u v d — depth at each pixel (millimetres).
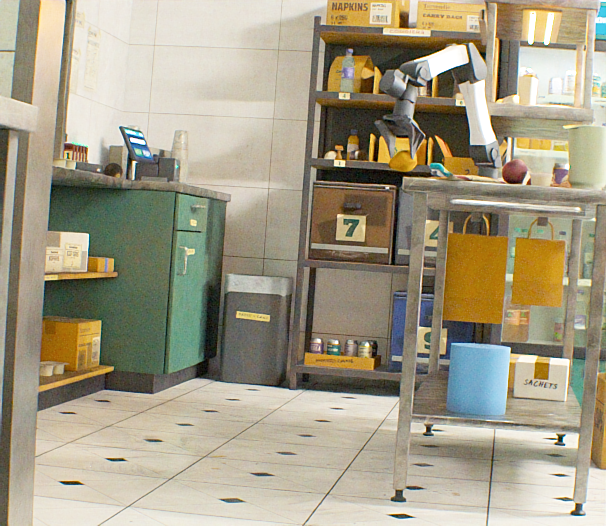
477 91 4116
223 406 5666
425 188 3727
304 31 6897
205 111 6976
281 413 5570
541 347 6142
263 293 6575
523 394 4350
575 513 3696
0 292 1970
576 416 3933
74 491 3585
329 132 6873
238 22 6946
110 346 5927
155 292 5894
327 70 6847
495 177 4194
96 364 5845
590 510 3787
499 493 3997
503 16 4648
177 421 5110
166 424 5007
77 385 5542
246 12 6939
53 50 2787
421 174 6667
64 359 5592
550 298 5171
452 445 4955
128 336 5914
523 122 4551
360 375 6421
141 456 4245
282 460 4371
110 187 5804
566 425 3710
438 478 4209
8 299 2700
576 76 5102
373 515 3559
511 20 4715
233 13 6949
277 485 3912
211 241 6671
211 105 6971
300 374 6921
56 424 4784
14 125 1920
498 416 3828
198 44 6977
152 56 7013
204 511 3461
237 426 5093
